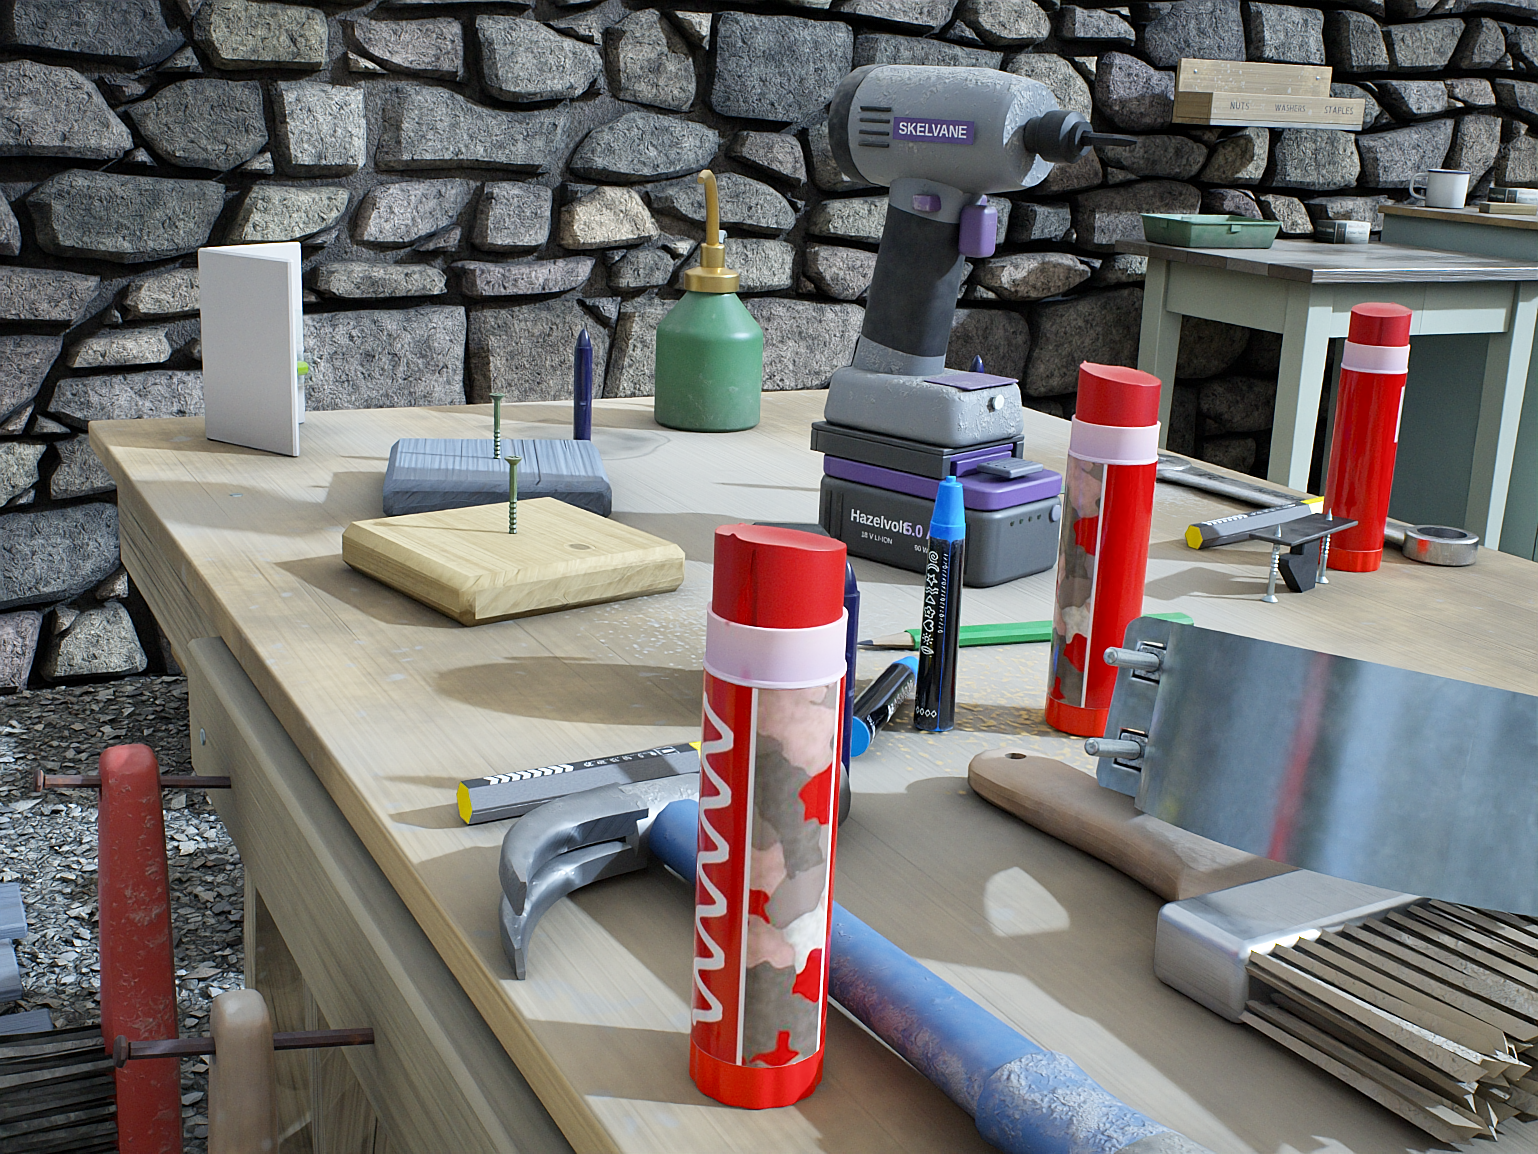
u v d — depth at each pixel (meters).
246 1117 0.545
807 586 0.404
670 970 0.503
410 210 3.123
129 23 2.839
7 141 2.783
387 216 3.111
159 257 2.956
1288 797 0.499
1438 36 4.097
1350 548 0.968
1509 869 0.490
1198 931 0.491
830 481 0.956
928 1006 0.444
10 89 2.779
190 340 3.041
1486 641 0.854
